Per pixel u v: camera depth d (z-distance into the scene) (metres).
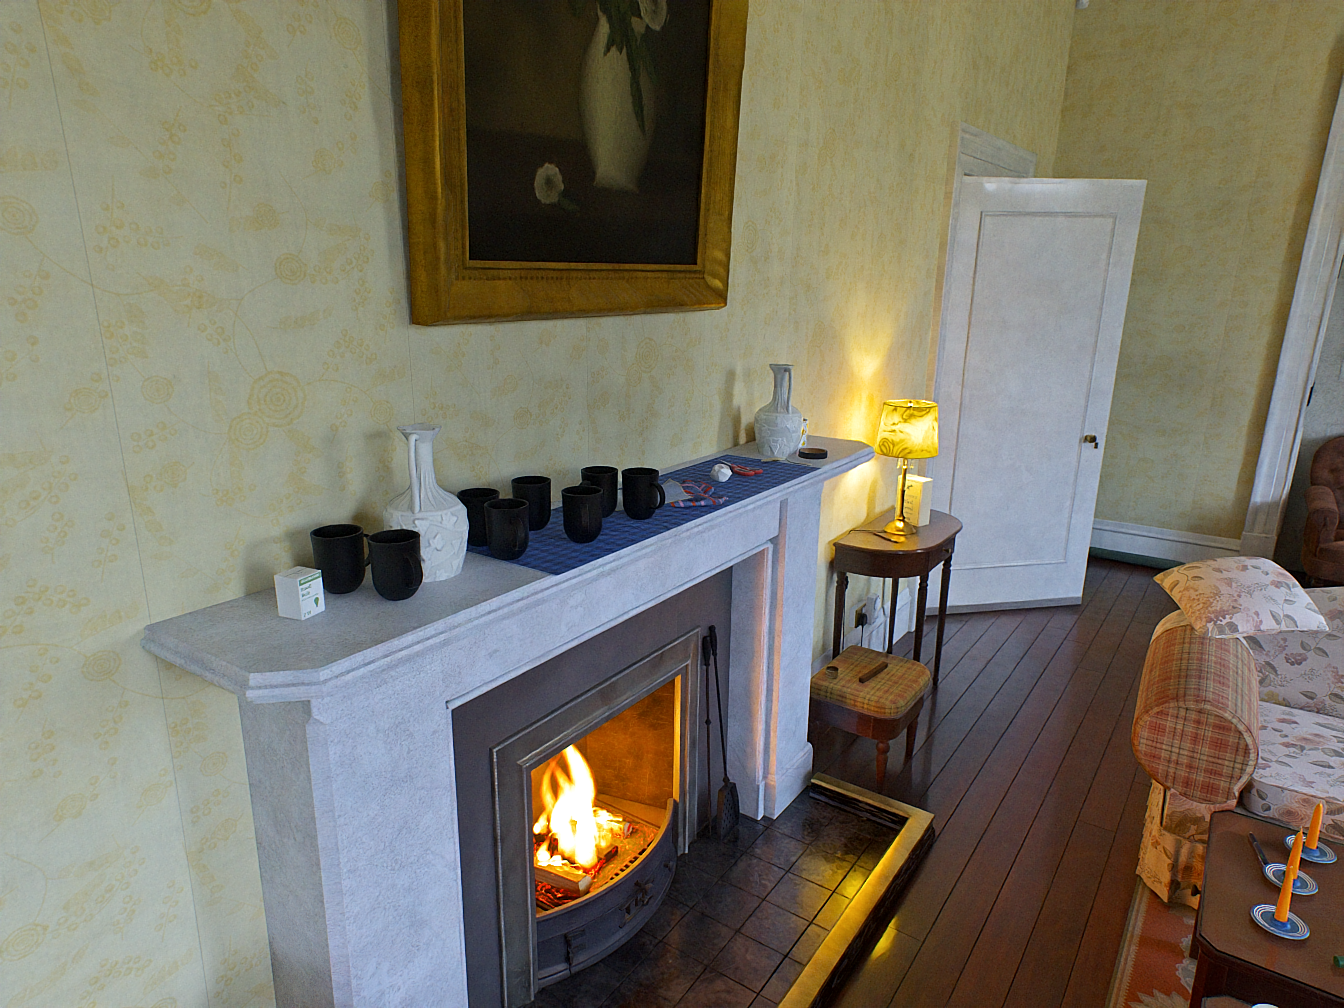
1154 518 5.577
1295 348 4.968
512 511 1.625
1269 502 5.196
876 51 3.144
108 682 1.331
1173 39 5.004
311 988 1.580
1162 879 2.592
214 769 1.495
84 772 1.326
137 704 1.372
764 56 2.543
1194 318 5.224
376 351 1.619
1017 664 4.168
